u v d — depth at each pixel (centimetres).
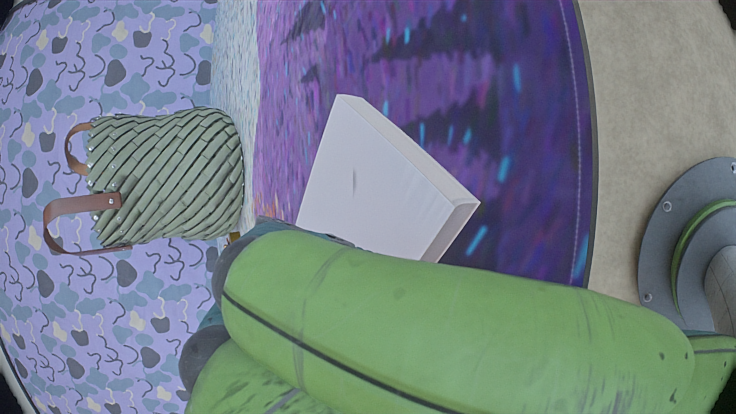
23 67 34.7
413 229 16.8
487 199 15.8
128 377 59.4
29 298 40.5
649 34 47.4
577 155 11.6
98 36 50.2
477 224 16.4
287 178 35.3
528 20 12.3
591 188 11.2
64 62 44.8
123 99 58.5
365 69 22.5
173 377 68.8
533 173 13.5
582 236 11.7
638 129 56.5
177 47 65.9
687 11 33.7
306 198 26.8
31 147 41.7
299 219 28.3
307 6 28.9
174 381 68.9
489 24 14.0
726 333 15.0
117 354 58.1
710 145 39.1
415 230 16.7
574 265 12.1
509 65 13.6
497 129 14.8
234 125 50.5
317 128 28.9
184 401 70.2
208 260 77.2
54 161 47.2
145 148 37.3
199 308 75.4
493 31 13.9
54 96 44.7
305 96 30.3
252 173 45.9
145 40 59.6
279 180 37.3
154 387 64.4
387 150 18.0
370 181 19.5
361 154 20.0
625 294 61.5
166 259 69.3
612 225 65.1
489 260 15.9
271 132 38.3
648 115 53.5
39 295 43.2
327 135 23.1
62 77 45.4
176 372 69.6
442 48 16.8
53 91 44.2
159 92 64.8
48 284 45.8
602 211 67.3
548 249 13.1
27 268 41.1
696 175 41.7
